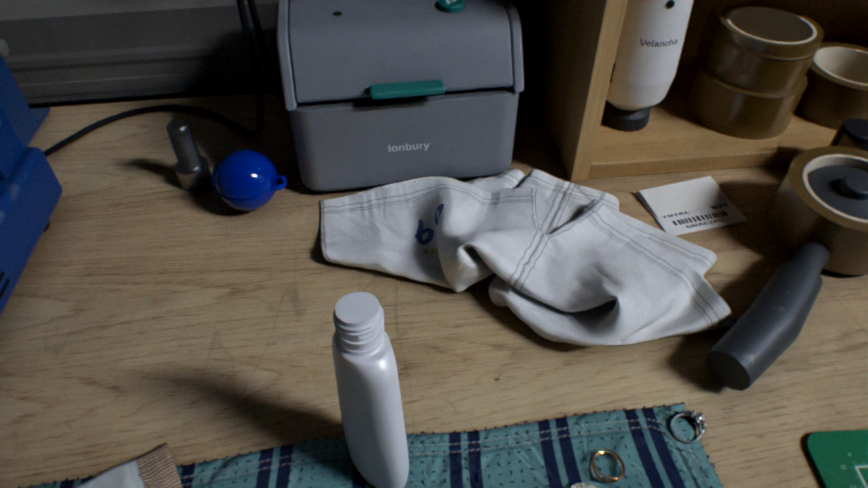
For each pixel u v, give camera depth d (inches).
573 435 15.10
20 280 19.00
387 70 19.18
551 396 16.01
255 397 16.00
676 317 17.71
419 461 14.62
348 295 11.54
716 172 22.93
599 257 18.74
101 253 19.87
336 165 20.86
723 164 22.86
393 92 18.71
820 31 21.77
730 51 22.06
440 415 15.62
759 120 22.66
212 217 21.14
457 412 15.68
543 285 17.54
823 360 16.76
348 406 12.59
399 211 21.07
